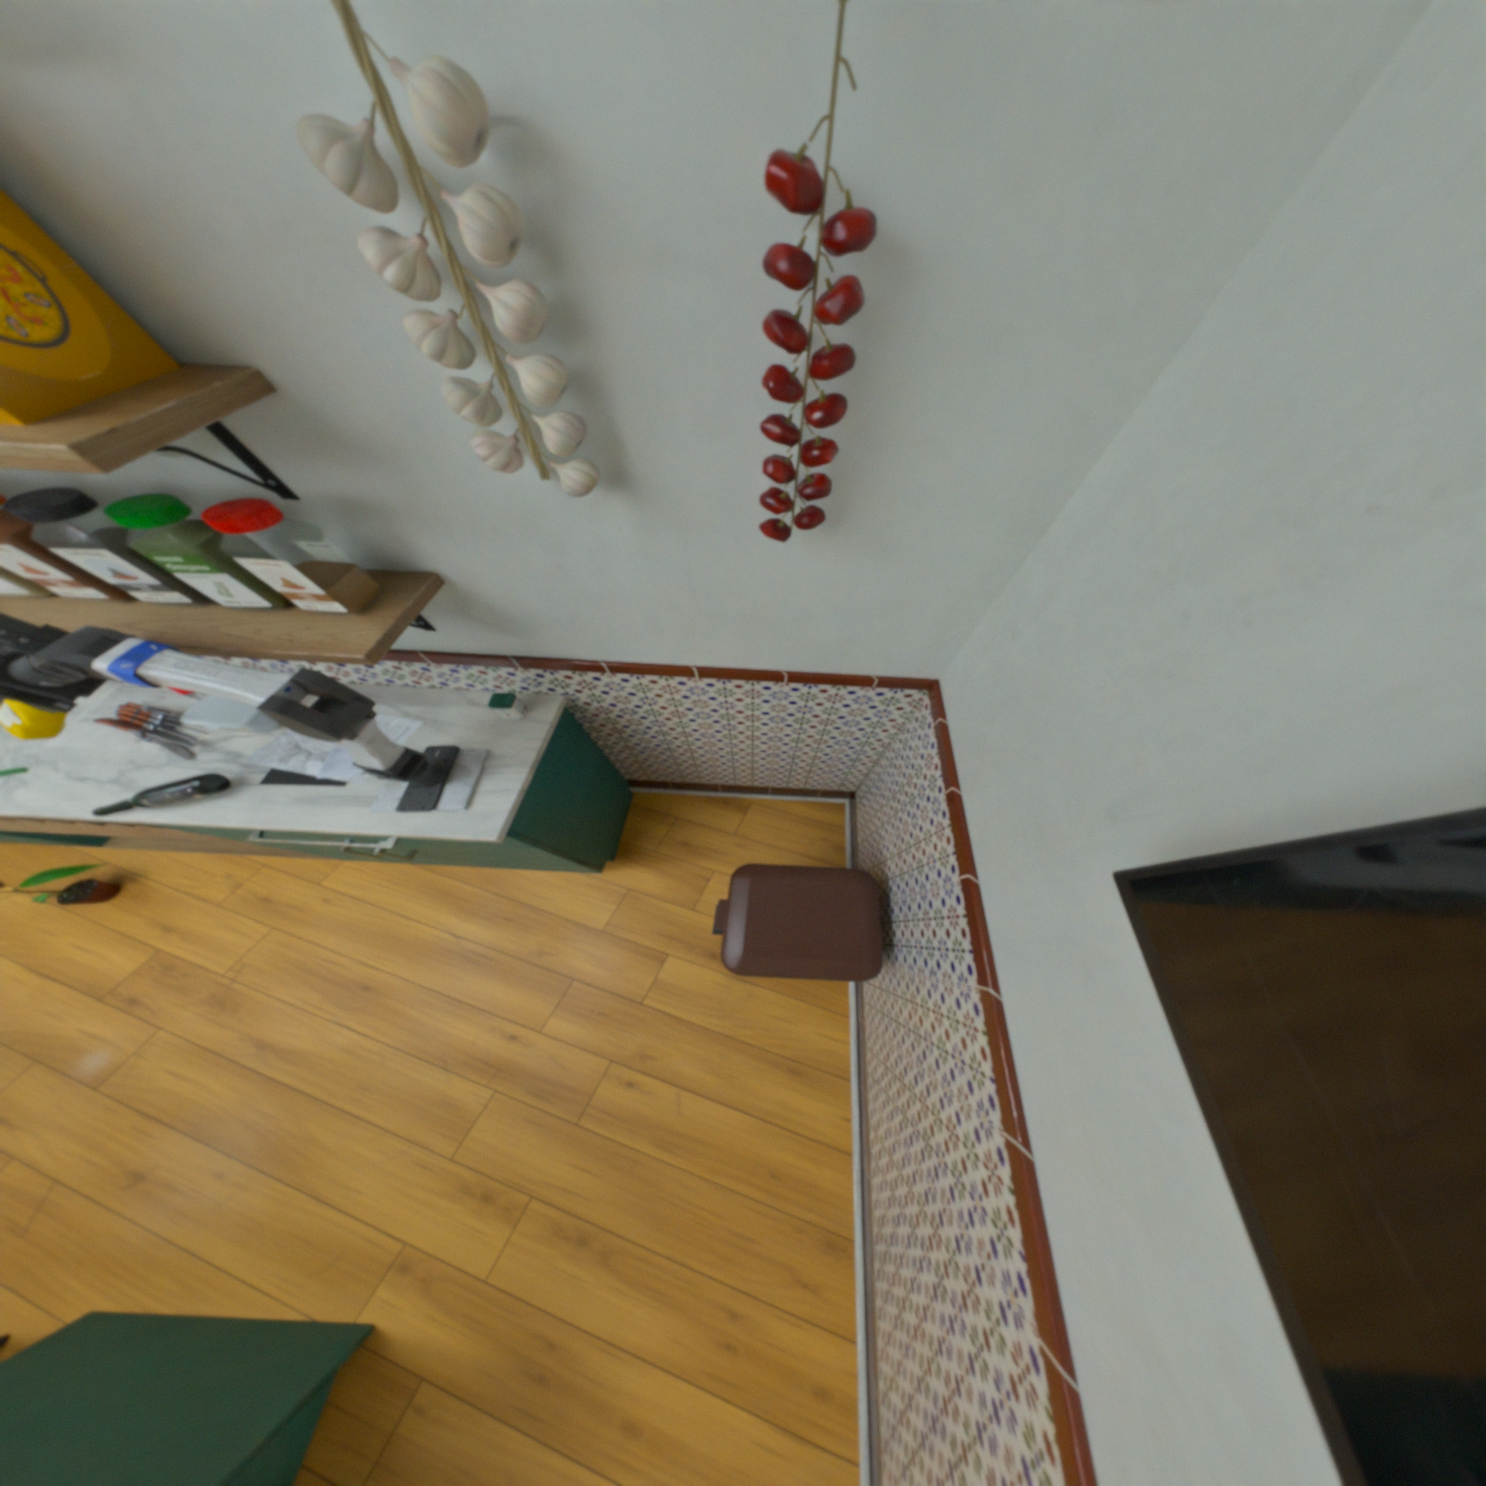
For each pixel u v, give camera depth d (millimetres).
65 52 329
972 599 804
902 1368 871
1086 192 366
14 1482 755
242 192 389
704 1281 1142
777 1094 1367
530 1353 1066
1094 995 489
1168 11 295
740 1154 1284
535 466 609
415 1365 1050
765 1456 995
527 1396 1030
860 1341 1083
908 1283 881
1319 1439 276
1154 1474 375
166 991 1465
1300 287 350
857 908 1164
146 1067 1350
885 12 300
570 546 735
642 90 332
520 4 303
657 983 1530
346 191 346
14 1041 1375
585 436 540
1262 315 378
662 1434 1007
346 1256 1145
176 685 616
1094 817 514
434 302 452
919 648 945
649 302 444
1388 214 300
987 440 550
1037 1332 516
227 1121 1286
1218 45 305
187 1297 1097
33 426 404
